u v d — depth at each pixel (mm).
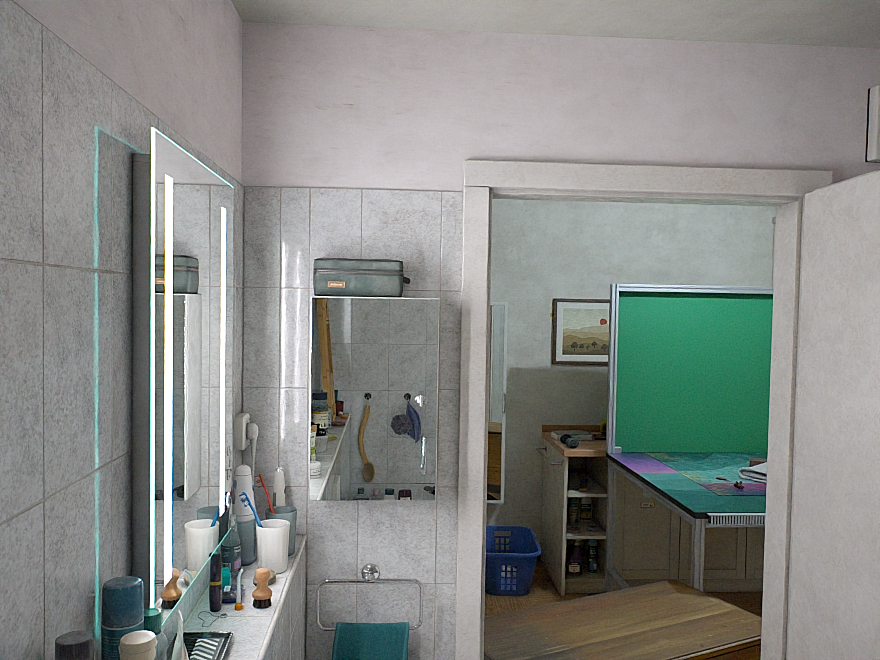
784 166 1982
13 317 742
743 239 5171
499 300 5079
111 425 1009
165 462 1119
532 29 1894
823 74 1979
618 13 1782
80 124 895
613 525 4391
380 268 1795
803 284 1925
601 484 4755
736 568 4597
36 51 782
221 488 1498
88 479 934
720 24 1839
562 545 4521
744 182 1953
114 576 1028
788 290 2032
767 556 2124
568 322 5101
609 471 4378
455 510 1955
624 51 1943
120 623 943
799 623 1915
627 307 4394
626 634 2673
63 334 857
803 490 1906
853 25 1831
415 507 1948
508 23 1857
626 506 4543
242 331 1896
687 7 1739
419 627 1962
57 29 848
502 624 2739
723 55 1960
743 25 1843
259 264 1897
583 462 5138
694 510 3176
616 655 2510
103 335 976
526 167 1915
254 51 1883
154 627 1023
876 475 1588
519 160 1937
